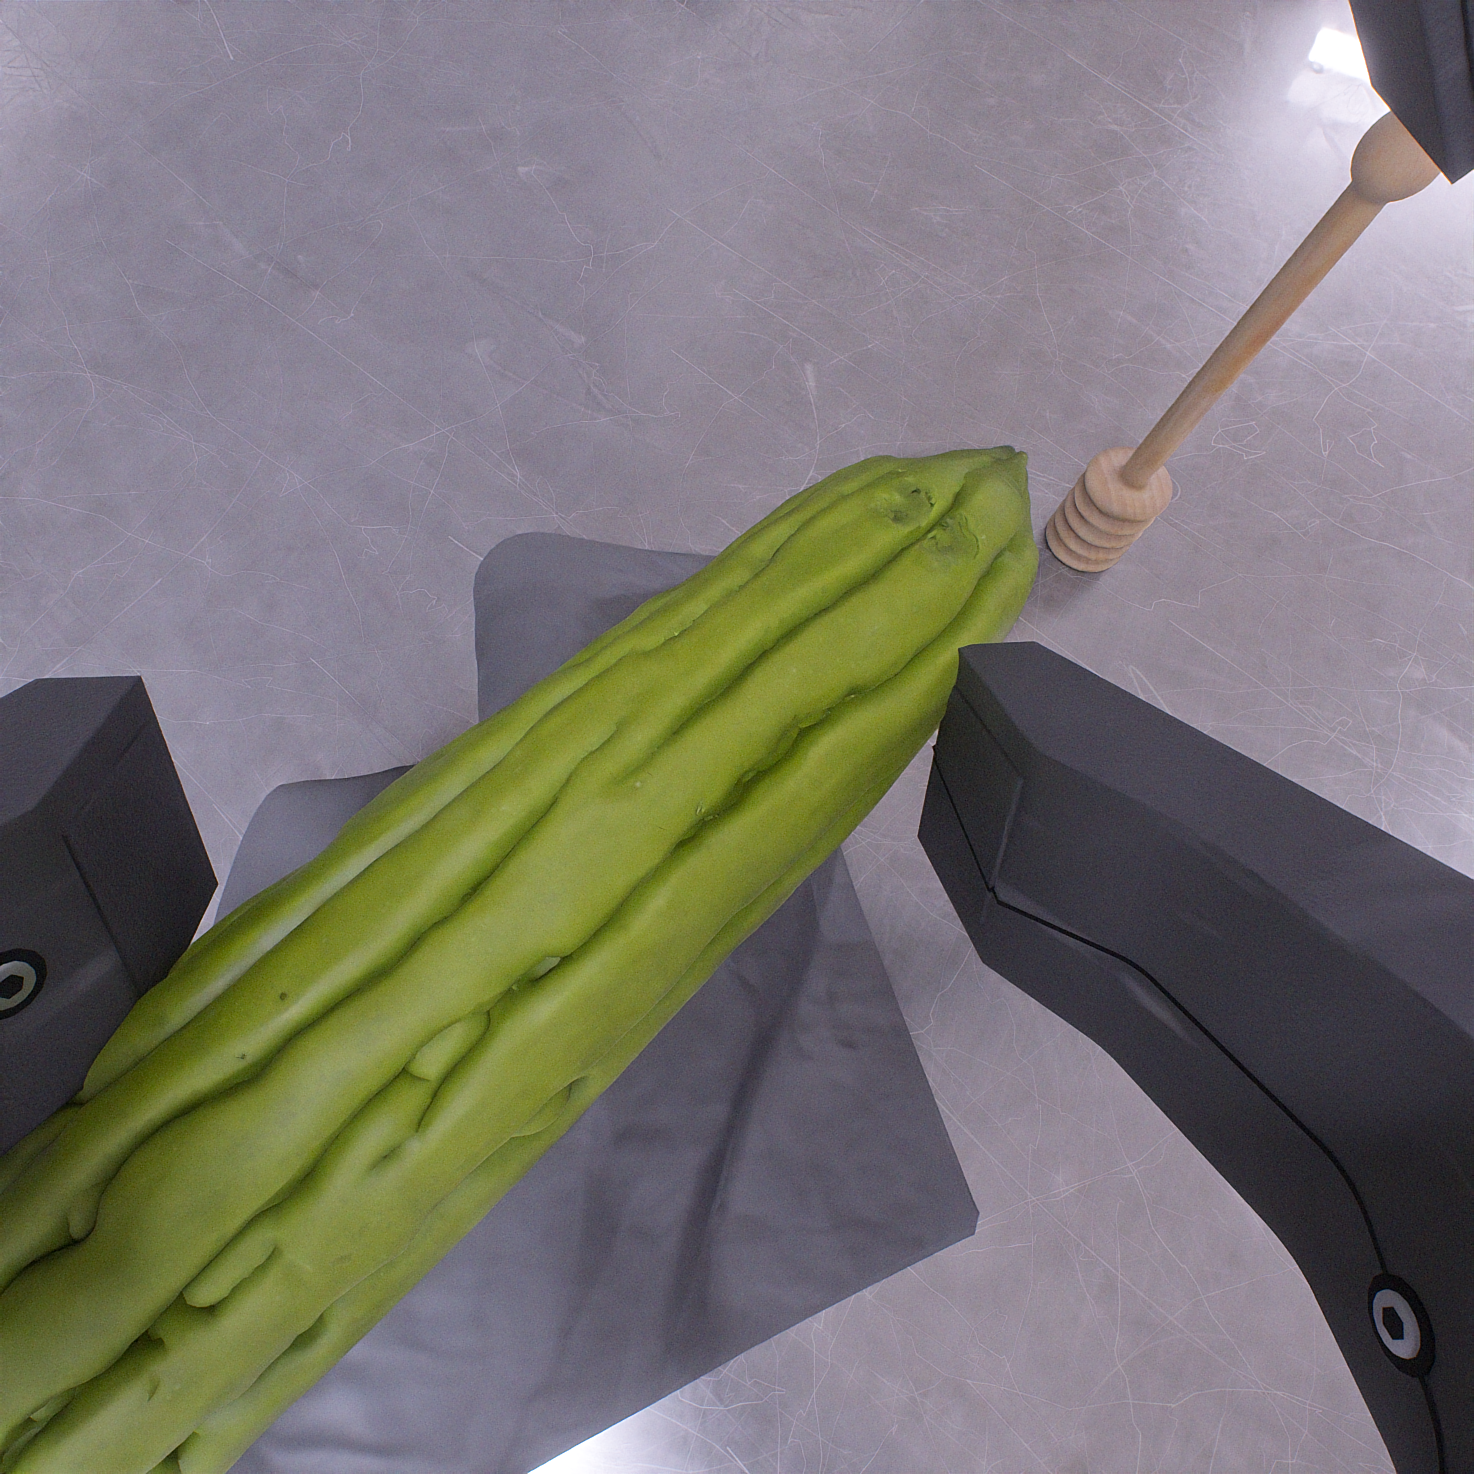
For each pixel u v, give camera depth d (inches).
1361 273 10.63
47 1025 2.72
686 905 3.10
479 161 10.33
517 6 11.29
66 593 8.15
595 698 3.12
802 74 11.20
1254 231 10.76
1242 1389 6.60
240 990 2.83
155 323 9.25
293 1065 2.71
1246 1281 6.85
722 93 10.98
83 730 2.85
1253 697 8.58
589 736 3.06
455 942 2.85
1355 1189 2.34
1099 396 9.73
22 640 7.97
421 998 2.80
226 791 7.62
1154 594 8.91
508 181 10.25
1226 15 12.16
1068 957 3.15
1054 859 3.04
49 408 8.81
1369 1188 2.30
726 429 9.25
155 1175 2.63
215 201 9.86
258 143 10.20
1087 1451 6.41
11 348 9.03
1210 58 11.82
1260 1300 6.81
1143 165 11.03
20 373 8.93
